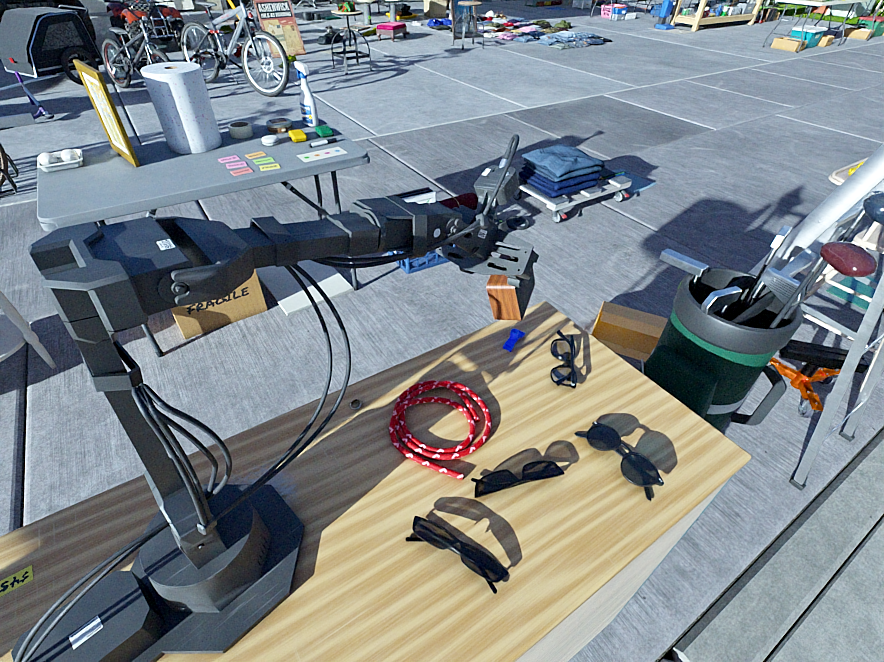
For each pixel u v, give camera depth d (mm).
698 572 1410
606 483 683
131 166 1837
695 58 7511
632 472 673
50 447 1697
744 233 3051
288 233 406
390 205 500
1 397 1870
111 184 1707
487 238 605
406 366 858
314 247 417
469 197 3094
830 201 1278
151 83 1781
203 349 2107
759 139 4506
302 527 612
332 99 5253
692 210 3294
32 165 3654
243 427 1783
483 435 732
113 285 293
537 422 766
